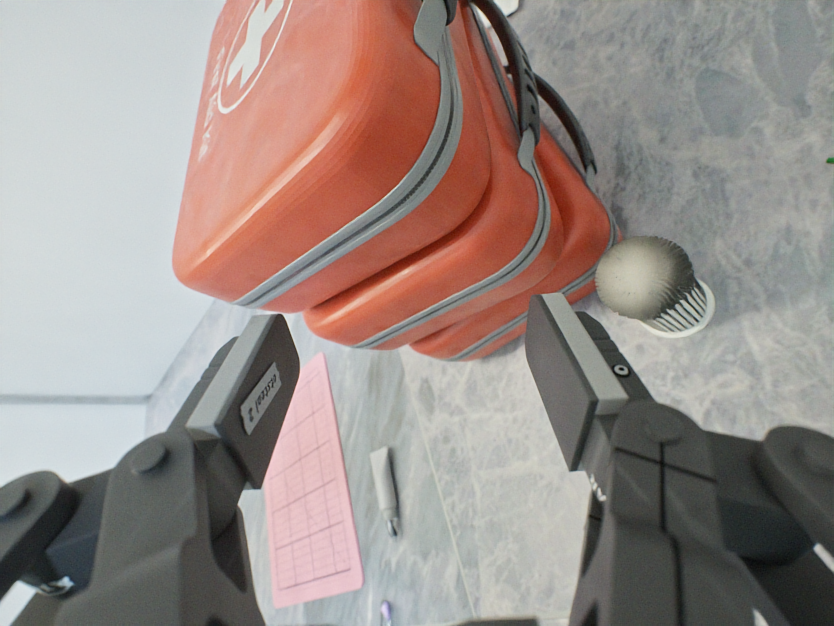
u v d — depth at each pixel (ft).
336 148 0.405
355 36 0.398
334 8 0.451
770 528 0.173
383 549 1.308
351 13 0.417
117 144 1.957
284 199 0.466
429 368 1.306
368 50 0.385
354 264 0.611
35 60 1.590
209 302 3.222
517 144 0.656
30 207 2.112
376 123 0.395
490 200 0.568
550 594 0.897
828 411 0.637
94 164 2.010
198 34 1.665
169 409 3.631
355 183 0.441
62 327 2.991
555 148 0.844
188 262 0.616
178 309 3.189
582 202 0.751
